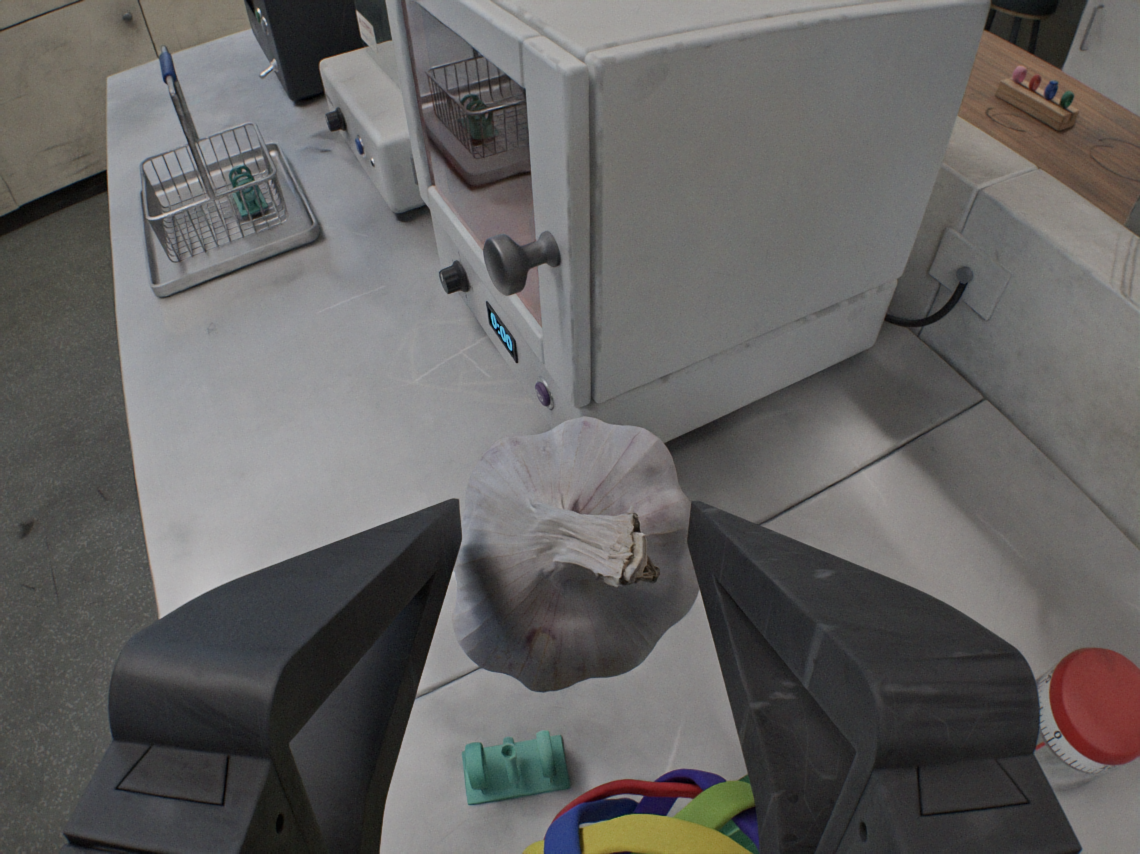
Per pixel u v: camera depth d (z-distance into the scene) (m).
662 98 0.280
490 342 0.549
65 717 1.237
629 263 0.339
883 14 0.299
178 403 0.520
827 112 0.328
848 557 0.427
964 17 0.322
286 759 0.072
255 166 0.729
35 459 1.643
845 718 0.075
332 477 0.474
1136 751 0.288
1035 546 0.425
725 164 0.322
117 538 1.496
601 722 0.371
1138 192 0.694
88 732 1.221
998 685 0.069
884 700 0.069
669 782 0.282
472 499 0.151
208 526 0.451
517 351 0.480
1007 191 0.449
